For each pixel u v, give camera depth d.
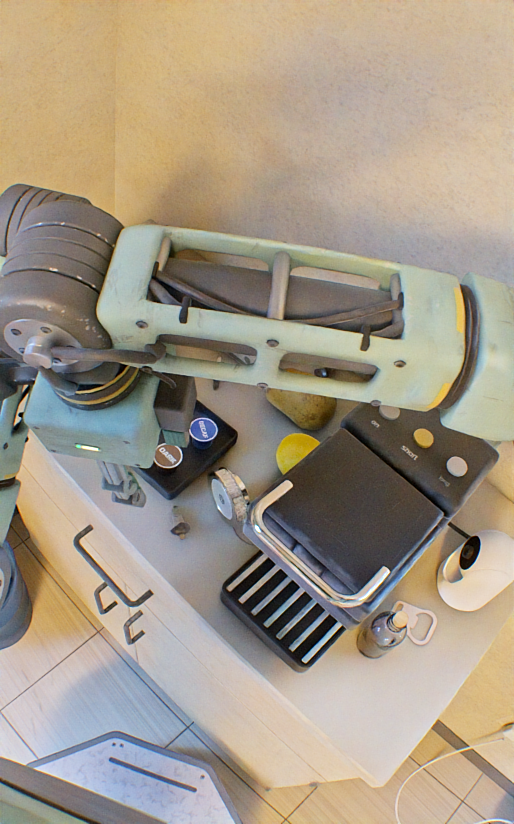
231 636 0.637
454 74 0.526
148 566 0.673
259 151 0.782
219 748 1.304
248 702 0.767
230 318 0.267
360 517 0.492
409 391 0.298
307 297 0.285
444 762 1.339
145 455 0.384
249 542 0.707
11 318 0.267
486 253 0.628
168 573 0.669
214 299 0.272
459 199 0.613
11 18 0.673
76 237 0.274
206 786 1.025
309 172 0.744
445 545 0.742
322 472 0.513
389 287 0.306
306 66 0.644
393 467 0.535
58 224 0.275
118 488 0.456
